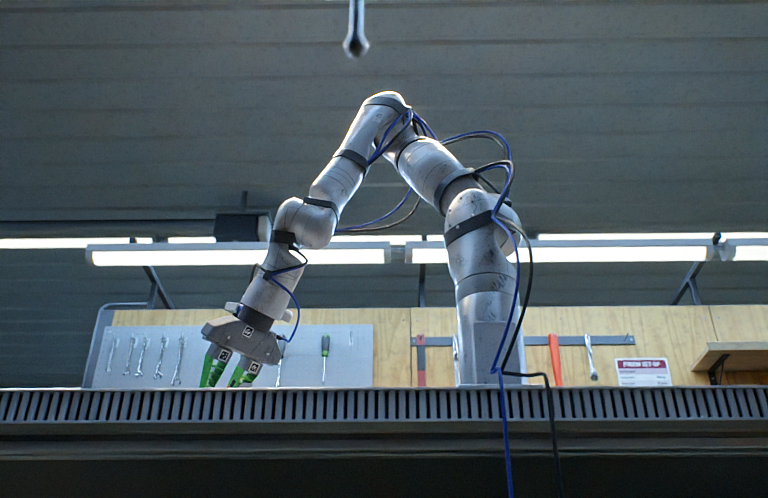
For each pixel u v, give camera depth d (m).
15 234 5.046
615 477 1.158
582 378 2.967
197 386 2.947
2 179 4.532
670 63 3.737
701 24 3.527
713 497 1.264
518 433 0.929
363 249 2.958
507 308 1.034
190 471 1.126
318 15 3.478
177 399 0.906
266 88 3.881
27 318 6.105
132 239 2.985
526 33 3.572
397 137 1.465
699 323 3.091
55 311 6.001
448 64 3.740
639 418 0.887
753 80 3.837
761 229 4.988
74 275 5.514
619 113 4.045
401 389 0.910
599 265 5.404
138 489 1.214
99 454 0.935
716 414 0.890
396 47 3.645
